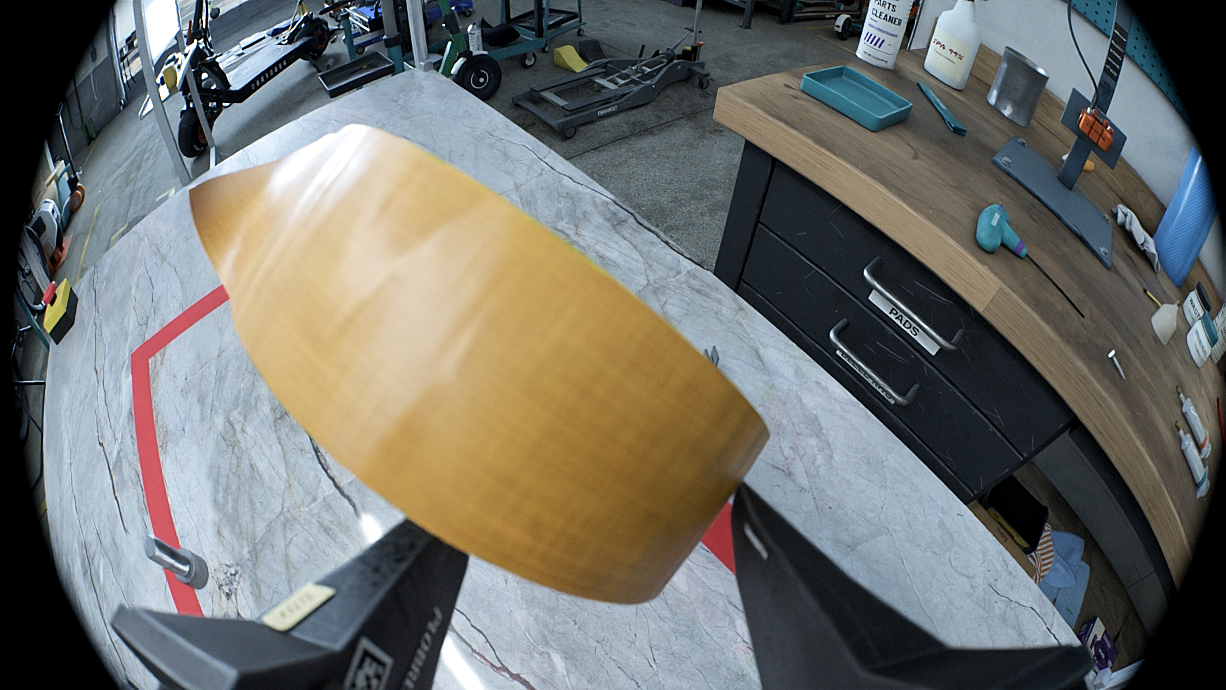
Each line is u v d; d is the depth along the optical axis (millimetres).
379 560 71
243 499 305
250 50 3267
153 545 208
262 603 260
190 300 419
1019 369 398
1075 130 389
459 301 65
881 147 464
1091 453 344
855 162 437
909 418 560
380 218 67
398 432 63
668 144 2037
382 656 60
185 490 297
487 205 67
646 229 497
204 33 1632
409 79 711
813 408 385
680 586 301
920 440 561
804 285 608
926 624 277
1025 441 419
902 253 466
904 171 440
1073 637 241
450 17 1831
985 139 536
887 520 329
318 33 2596
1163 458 244
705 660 272
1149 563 633
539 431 67
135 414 328
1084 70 504
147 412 332
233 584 262
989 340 419
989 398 445
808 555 79
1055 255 394
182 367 368
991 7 610
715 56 2723
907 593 294
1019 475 970
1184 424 265
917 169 447
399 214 67
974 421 474
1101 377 299
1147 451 251
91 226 1778
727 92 504
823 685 60
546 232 67
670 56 2388
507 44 2389
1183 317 383
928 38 769
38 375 1081
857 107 478
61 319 351
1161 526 225
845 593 69
